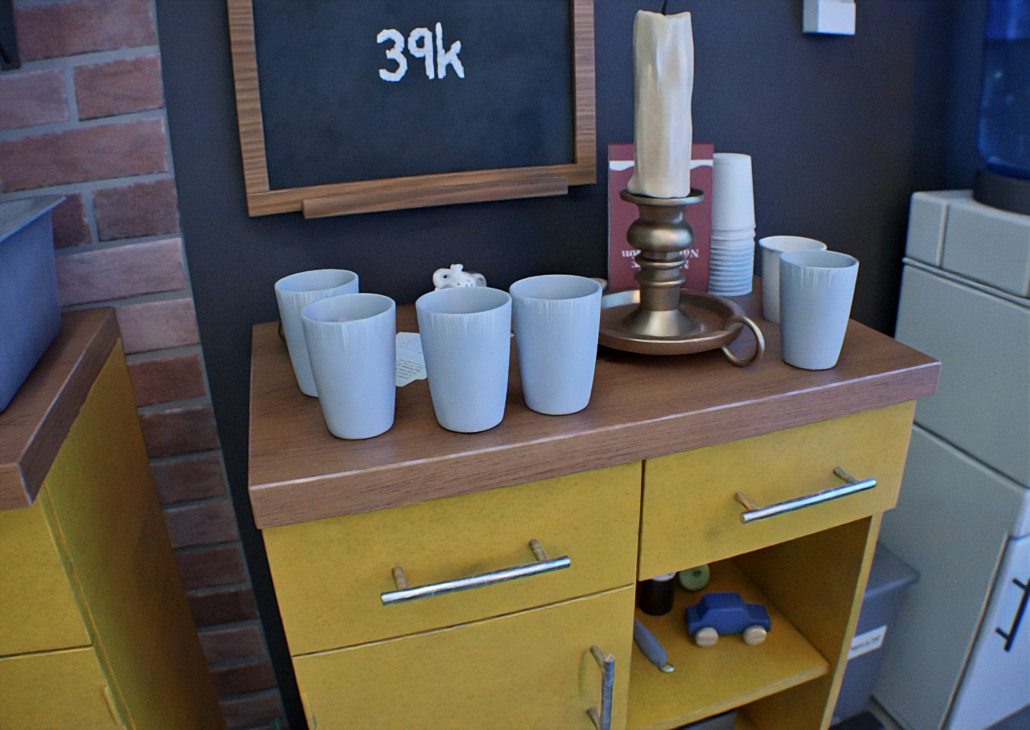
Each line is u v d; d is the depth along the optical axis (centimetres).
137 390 94.1
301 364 71.4
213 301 93.2
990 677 110.7
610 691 73.8
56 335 78.8
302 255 94.6
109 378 82.2
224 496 102.6
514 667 74.6
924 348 113.5
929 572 116.5
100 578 66.2
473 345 60.9
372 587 66.4
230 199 89.7
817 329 72.0
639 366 77.3
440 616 69.7
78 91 80.2
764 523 78.0
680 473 72.1
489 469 62.8
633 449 66.4
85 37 78.5
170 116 84.4
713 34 100.2
